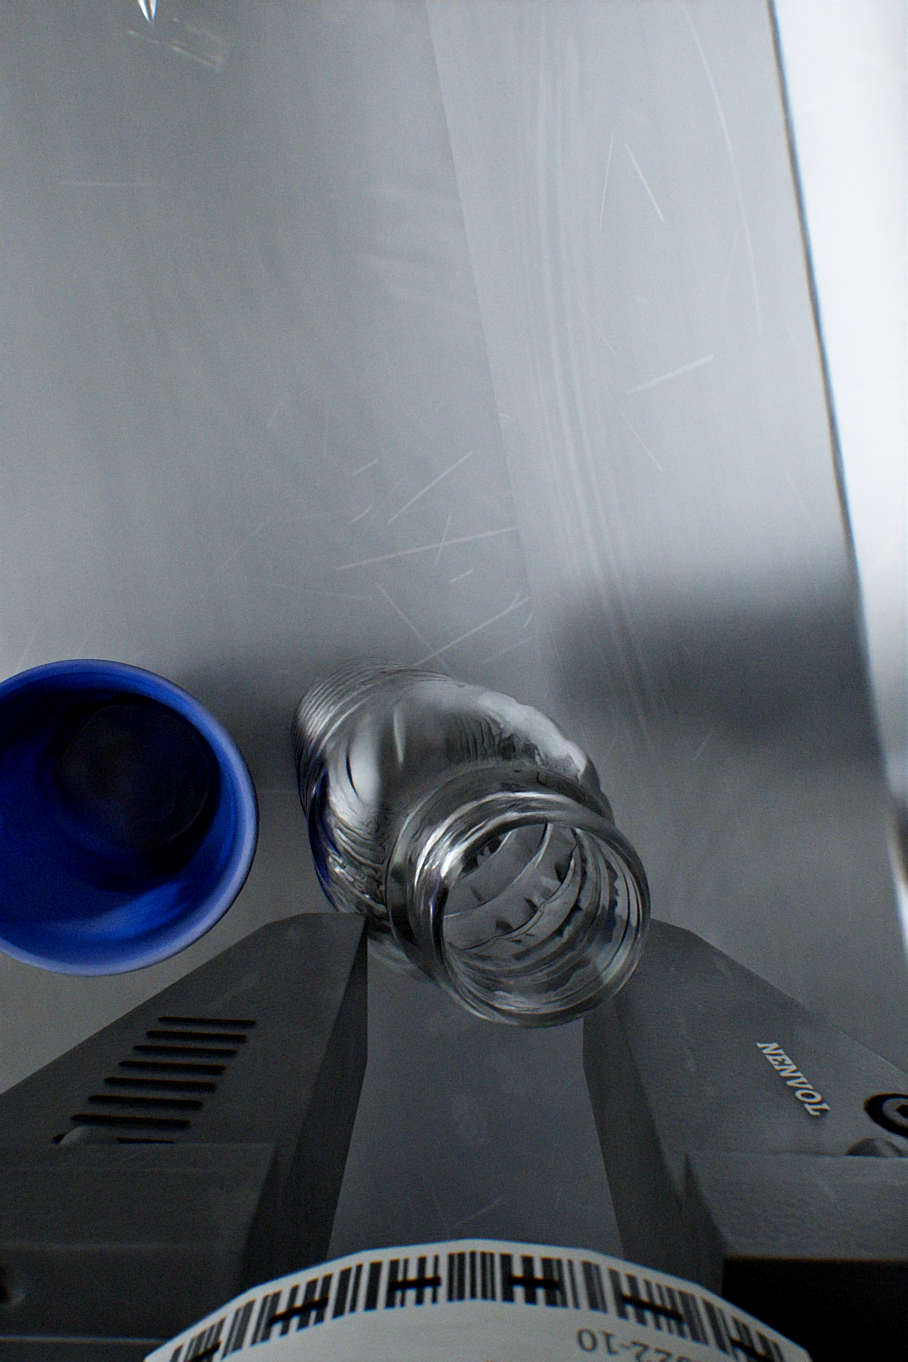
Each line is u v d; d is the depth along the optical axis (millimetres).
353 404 348
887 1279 70
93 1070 107
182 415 338
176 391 337
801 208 157
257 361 341
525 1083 372
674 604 235
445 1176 368
